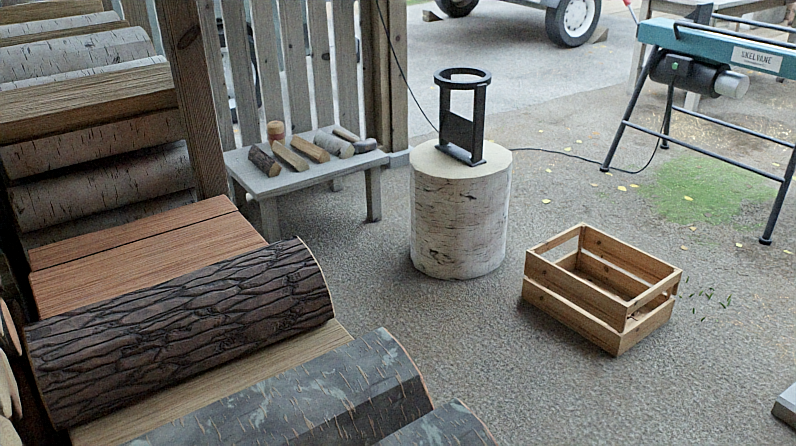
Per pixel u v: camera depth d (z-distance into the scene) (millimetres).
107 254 930
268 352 736
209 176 1080
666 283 1920
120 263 908
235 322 714
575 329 2014
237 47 2555
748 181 2921
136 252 933
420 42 5289
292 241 796
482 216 2173
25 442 652
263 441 535
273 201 2334
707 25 2671
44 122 965
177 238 966
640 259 2072
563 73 4445
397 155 3117
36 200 1009
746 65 2473
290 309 745
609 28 5609
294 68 2737
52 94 970
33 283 867
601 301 1883
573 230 2199
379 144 3122
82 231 1083
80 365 637
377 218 2661
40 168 1007
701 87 2666
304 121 2877
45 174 1082
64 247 950
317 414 561
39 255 931
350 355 611
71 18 1381
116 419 650
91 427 640
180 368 685
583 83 4239
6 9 1534
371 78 2983
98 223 1098
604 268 2212
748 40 2385
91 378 639
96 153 1046
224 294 721
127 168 1082
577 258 2285
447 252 2222
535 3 5229
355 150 2537
